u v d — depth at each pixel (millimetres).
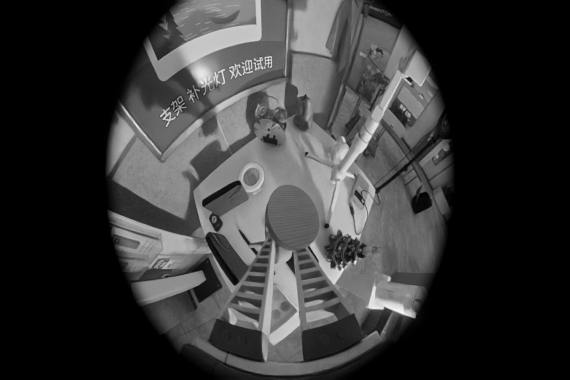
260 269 66
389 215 946
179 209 305
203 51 114
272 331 126
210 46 117
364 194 279
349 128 1408
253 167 306
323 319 527
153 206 183
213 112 232
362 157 1376
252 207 278
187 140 221
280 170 330
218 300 573
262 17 129
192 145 244
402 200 1037
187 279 429
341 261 159
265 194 295
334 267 177
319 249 234
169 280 273
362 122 895
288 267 216
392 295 113
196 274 557
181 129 185
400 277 443
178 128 175
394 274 565
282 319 150
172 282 287
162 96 98
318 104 649
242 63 204
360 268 718
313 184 313
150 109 86
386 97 80
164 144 157
